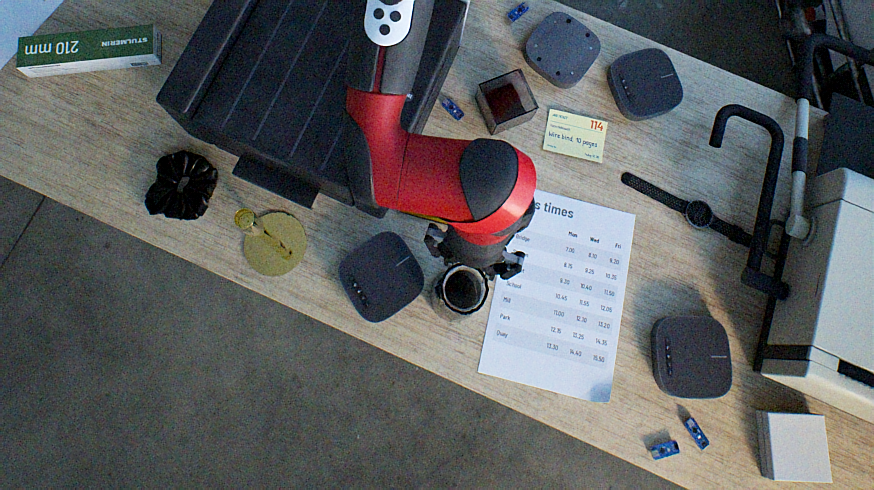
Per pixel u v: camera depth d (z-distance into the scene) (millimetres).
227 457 1973
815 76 2376
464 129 1380
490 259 980
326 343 2092
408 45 848
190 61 1157
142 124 1338
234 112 1166
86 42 1330
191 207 1269
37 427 1965
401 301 1232
